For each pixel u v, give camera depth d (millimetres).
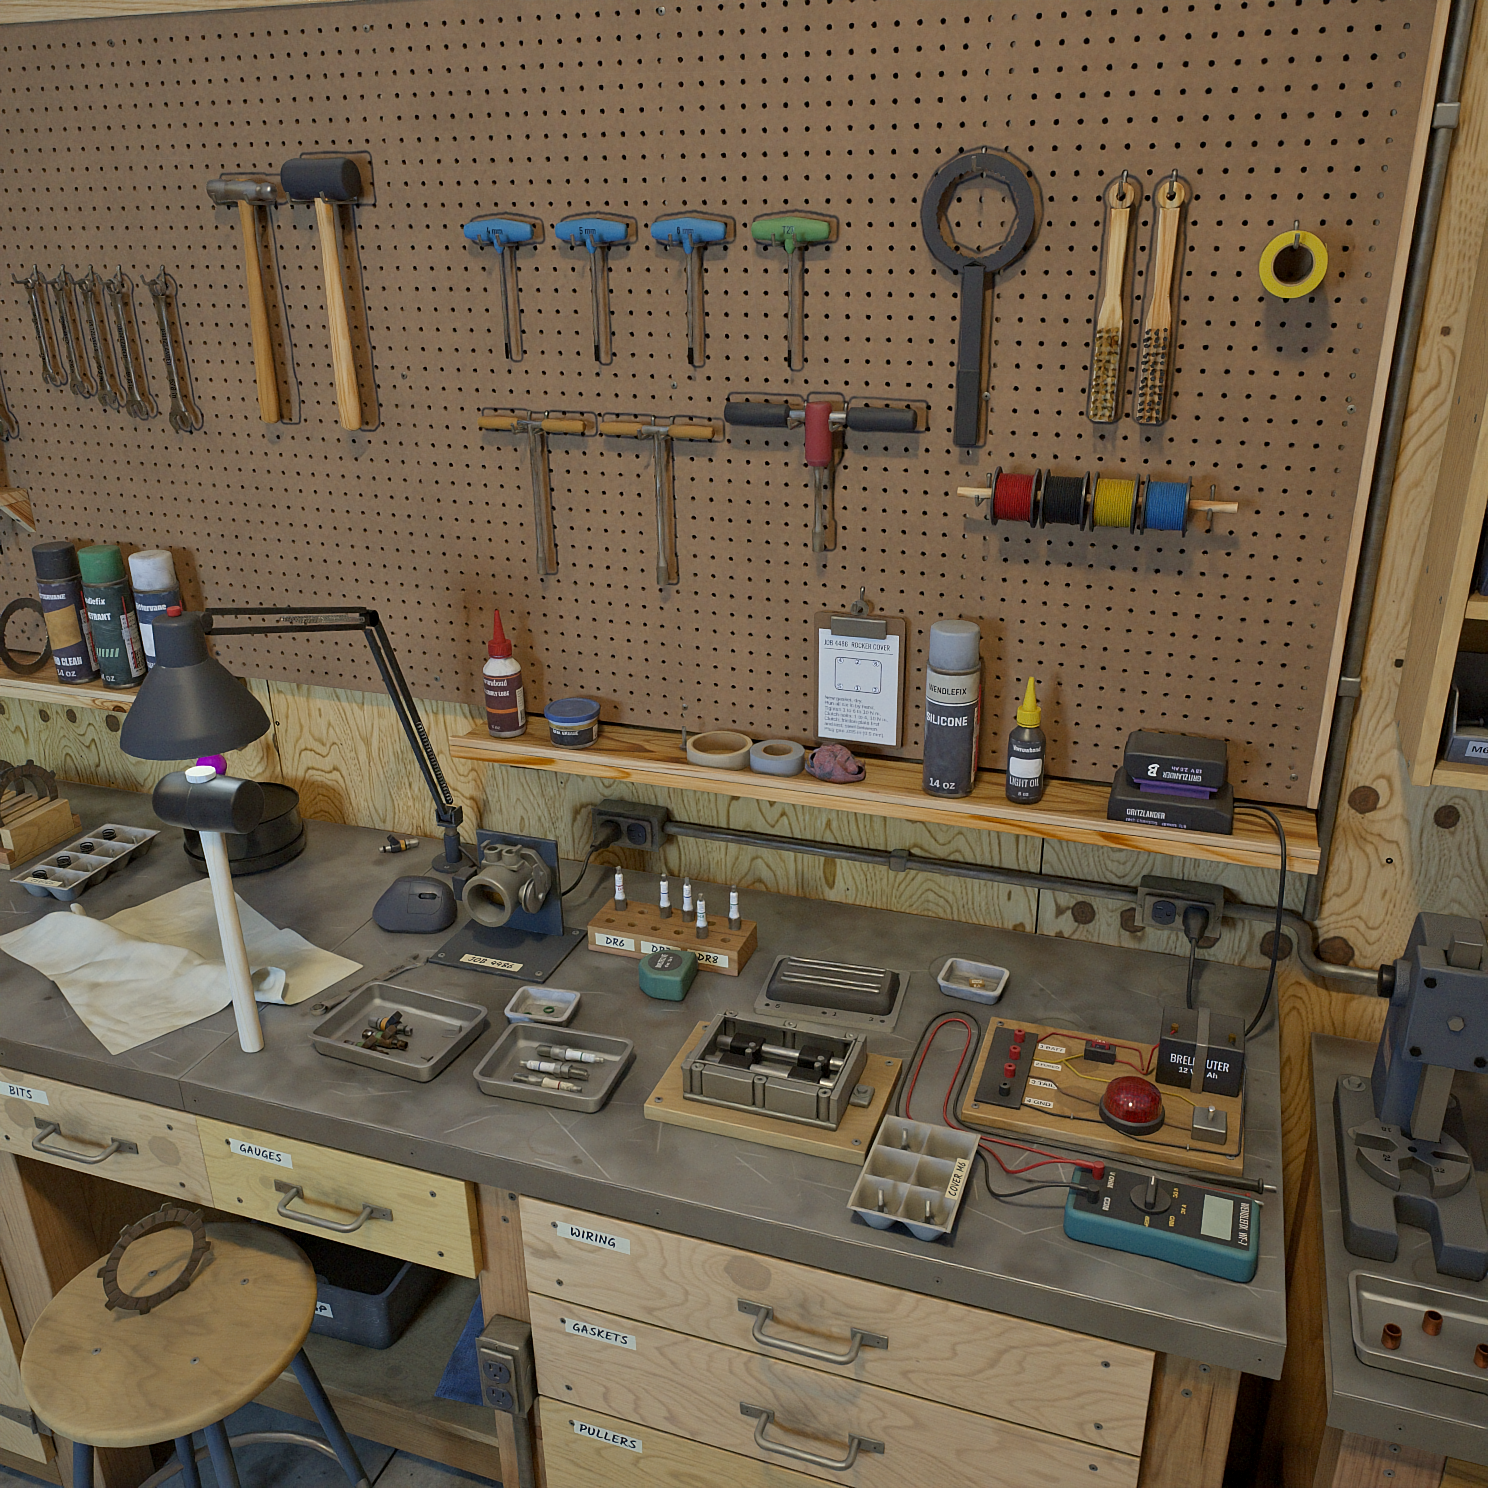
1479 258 1364
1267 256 1348
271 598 2020
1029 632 1649
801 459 1665
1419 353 1422
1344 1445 1266
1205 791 1562
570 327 1702
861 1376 1358
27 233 1924
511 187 1660
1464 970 1294
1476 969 1298
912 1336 1315
